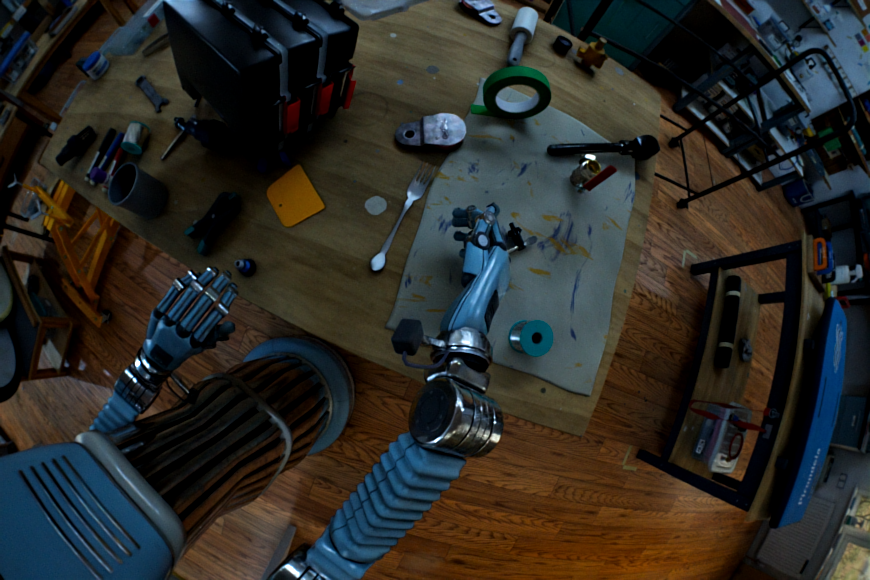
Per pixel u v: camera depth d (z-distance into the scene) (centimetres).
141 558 15.1
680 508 144.1
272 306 44.0
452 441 23.4
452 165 50.7
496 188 51.5
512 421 133.9
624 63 162.2
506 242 50.7
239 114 30.8
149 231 41.1
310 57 30.6
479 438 24.8
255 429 54.3
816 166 146.6
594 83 58.9
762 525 158.3
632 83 61.5
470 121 52.3
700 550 144.4
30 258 83.6
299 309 44.7
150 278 113.4
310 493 116.2
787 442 69.0
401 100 50.9
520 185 52.3
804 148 71.5
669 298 155.1
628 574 133.8
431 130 48.2
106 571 10.0
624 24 134.0
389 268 47.5
